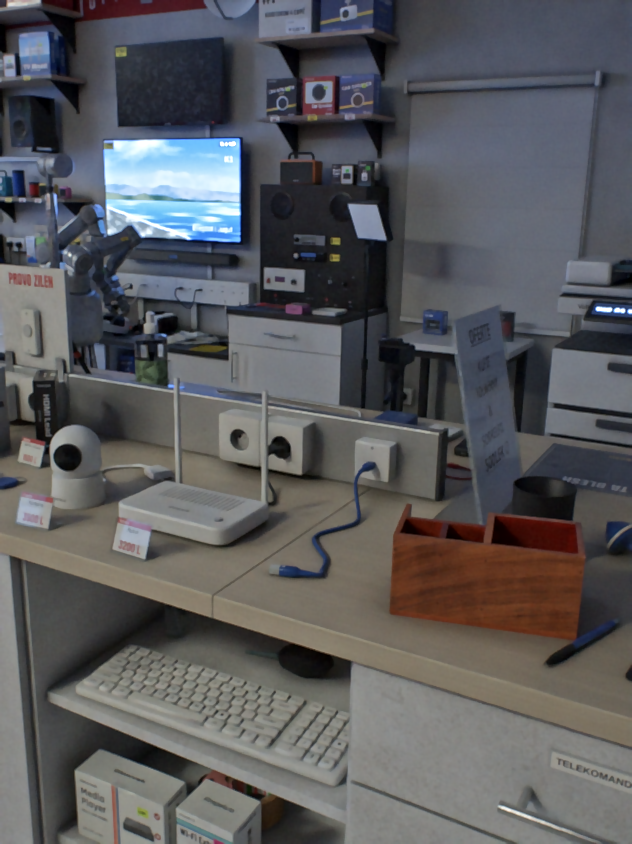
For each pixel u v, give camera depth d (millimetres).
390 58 4025
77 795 1318
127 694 1234
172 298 4893
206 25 4470
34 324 1629
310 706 1203
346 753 1118
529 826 867
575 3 3582
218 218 4579
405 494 1325
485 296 4040
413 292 4215
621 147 3619
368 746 946
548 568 884
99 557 1077
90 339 4268
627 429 3135
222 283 4698
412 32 3947
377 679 919
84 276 4141
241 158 4431
